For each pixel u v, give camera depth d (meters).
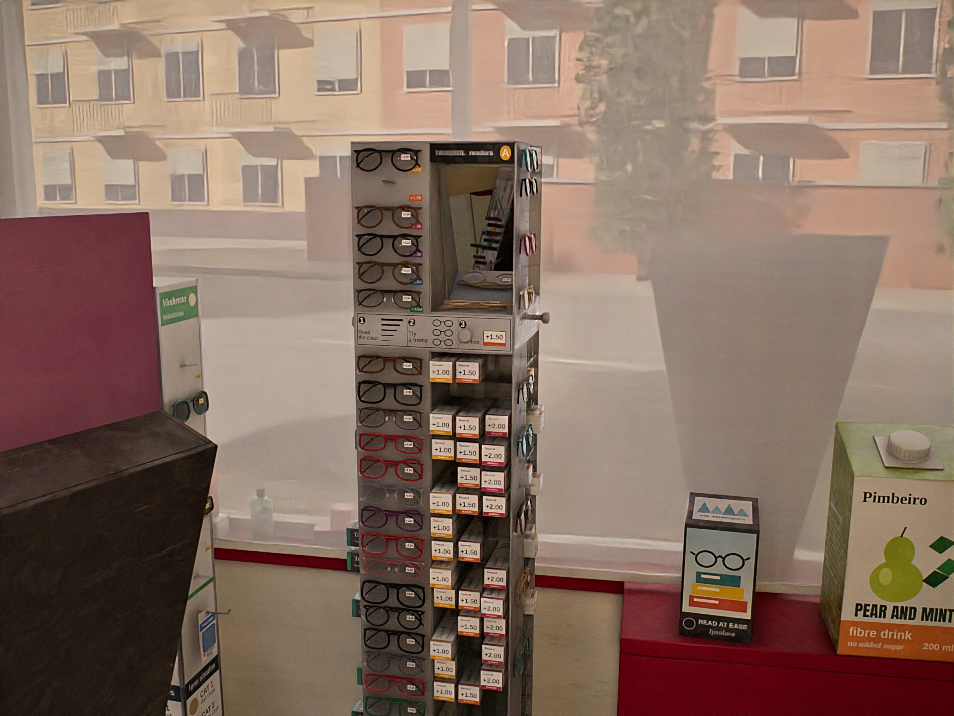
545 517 2.444
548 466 2.415
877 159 2.126
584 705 2.592
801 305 2.220
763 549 2.351
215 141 2.416
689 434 2.331
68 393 0.661
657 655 2.151
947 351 2.177
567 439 2.392
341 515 2.553
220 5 2.345
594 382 2.351
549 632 2.569
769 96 2.145
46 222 0.632
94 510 0.627
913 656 2.047
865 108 2.111
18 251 0.617
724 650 2.118
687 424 2.327
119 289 0.690
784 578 2.355
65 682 0.675
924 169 2.111
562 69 2.220
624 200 2.252
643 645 2.152
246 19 2.340
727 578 2.111
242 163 2.414
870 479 1.989
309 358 2.482
